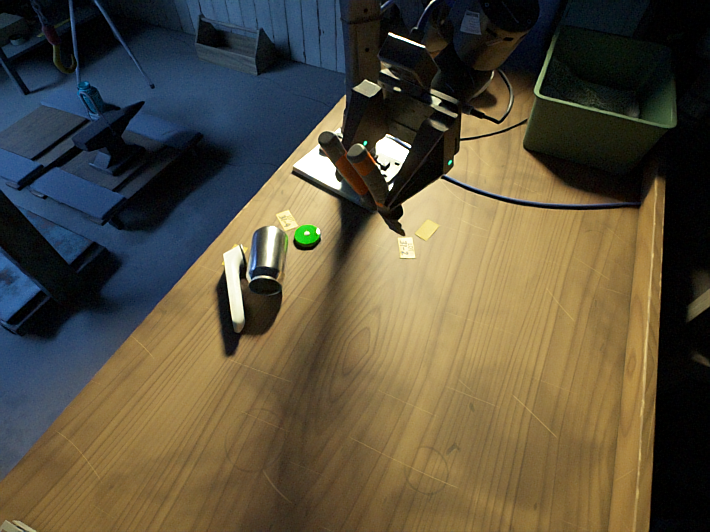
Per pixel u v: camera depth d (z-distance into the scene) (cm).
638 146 83.4
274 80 273.7
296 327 68.0
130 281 176.9
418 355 65.0
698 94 234.7
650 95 96.7
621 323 68.4
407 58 36.2
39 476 54.6
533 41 306.8
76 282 165.6
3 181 215.0
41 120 225.3
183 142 212.0
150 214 200.6
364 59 71.2
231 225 81.5
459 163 92.7
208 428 58.4
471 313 69.5
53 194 189.2
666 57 96.7
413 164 40.5
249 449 56.7
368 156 37.7
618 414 59.4
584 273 74.5
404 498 53.1
